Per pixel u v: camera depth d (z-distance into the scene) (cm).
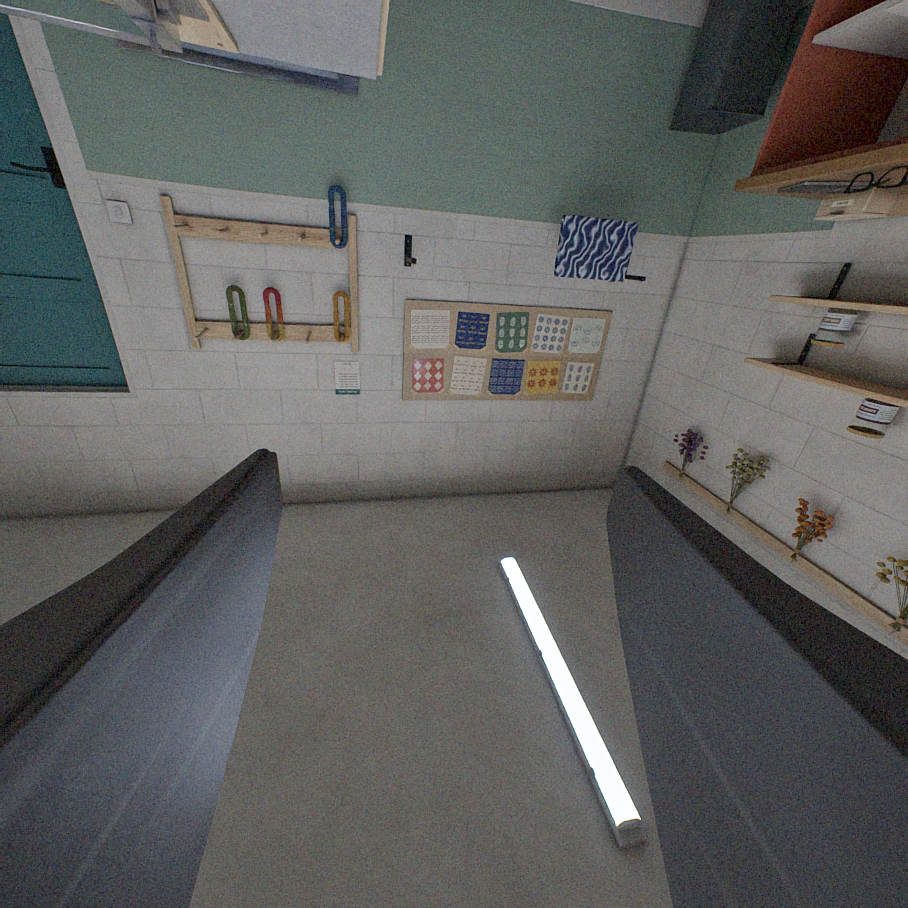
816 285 181.3
